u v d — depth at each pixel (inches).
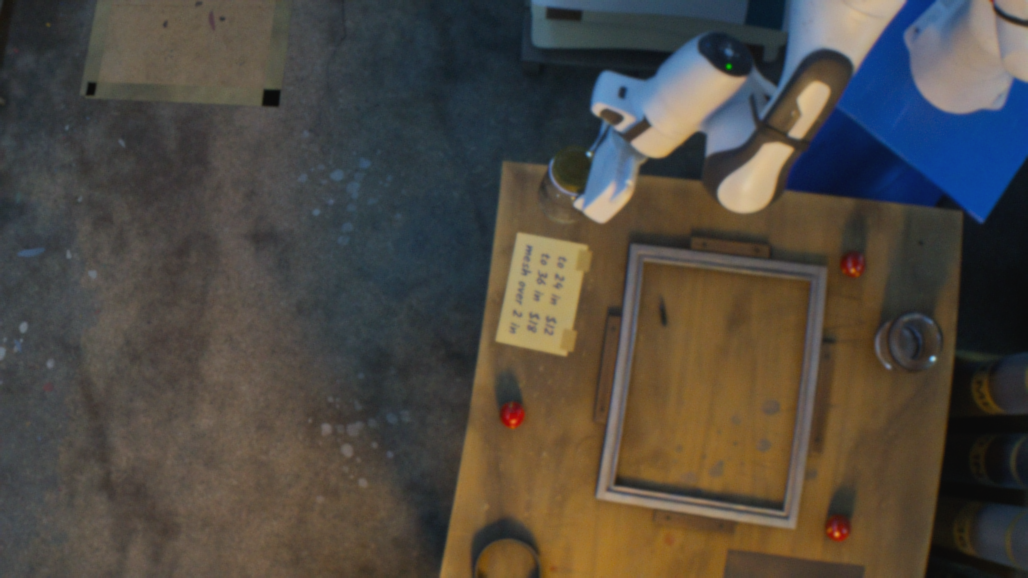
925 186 73.44
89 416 106.49
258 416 98.59
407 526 90.47
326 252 98.26
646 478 53.54
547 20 85.07
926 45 47.80
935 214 47.93
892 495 46.88
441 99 95.47
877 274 49.13
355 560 92.03
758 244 52.35
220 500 98.83
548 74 91.13
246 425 98.97
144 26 111.06
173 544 100.16
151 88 109.45
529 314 58.16
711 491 51.73
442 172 94.39
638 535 53.19
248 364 99.92
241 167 103.57
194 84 107.31
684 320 53.98
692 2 72.08
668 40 80.27
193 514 99.79
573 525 54.97
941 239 47.59
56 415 108.18
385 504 91.73
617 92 47.08
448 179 94.03
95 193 110.44
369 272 96.06
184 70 108.09
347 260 97.21
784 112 38.34
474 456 58.27
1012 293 68.91
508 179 59.97
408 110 96.78
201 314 102.93
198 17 108.36
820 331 49.91
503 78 93.04
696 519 51.56
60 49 115.37
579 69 89.85
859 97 51.25
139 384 104.63
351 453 93.98
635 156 47.45
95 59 113.08
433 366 91.92
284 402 97.68
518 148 91.45
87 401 106.87
